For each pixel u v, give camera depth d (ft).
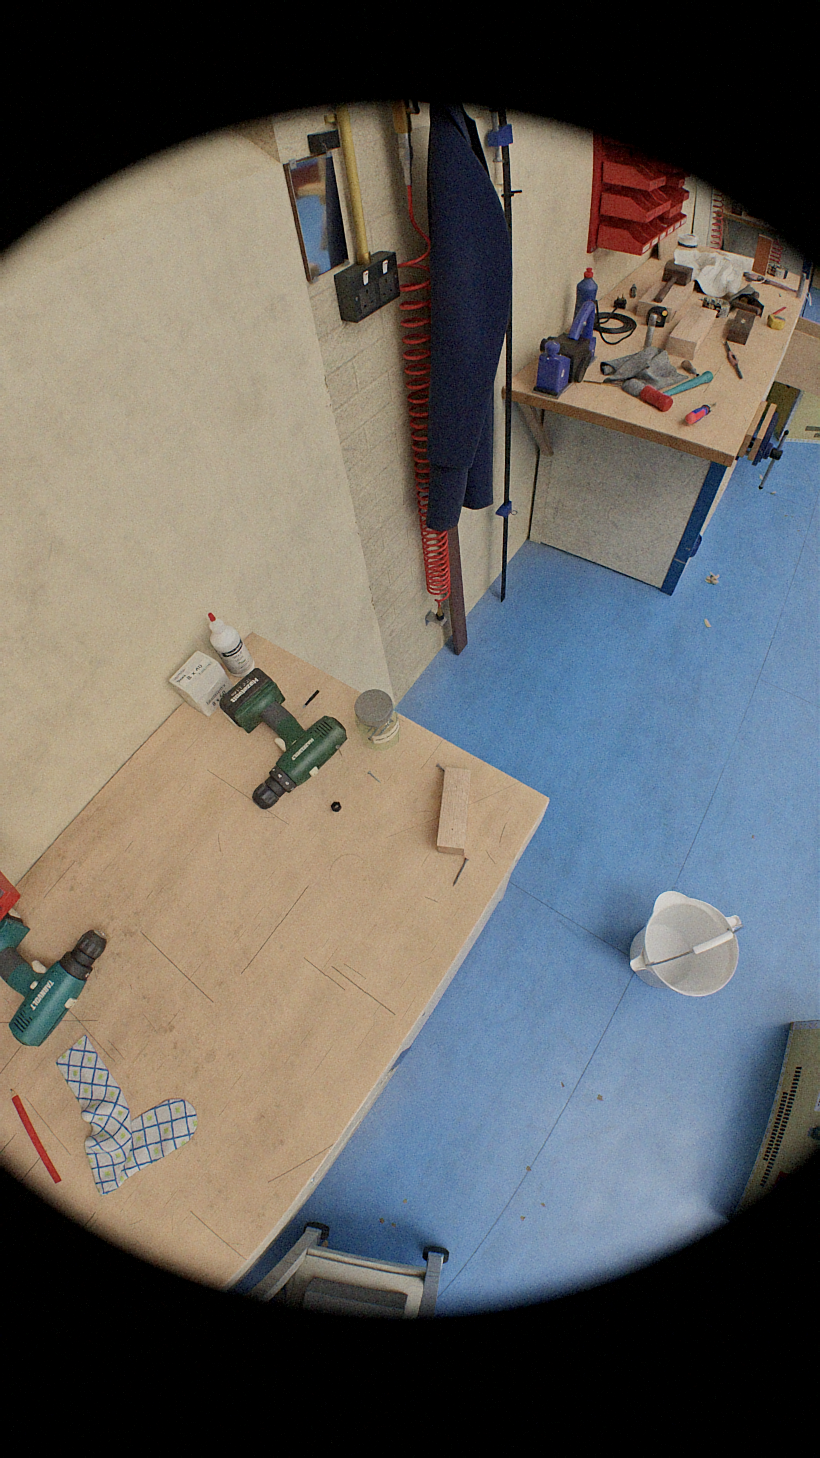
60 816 3.131
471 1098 4.601
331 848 2.964
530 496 7.496
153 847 3.071
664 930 5.100
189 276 2.257
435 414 3.811
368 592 5.006
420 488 4.699
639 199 4.905
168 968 2.705
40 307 1.811
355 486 4.109
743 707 6.347
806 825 5.515
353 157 2.455
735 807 5.726
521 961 5.184
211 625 3.294
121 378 2.260
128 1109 2.347
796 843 5.431
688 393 4.967
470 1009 5.006
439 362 3.481
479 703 6.771
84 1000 2.645
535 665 6.983
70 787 3.107
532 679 6.876
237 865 2.967
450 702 6.824
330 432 3.594
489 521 6.665
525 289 4.755
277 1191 2.134
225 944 2.747
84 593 2.635
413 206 3.118
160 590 3.039
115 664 3.005
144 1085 2.410
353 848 2.951
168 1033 2.534
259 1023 2.530
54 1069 2.464
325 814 3.072
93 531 2.519
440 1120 4.530
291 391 3.136
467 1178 4.255
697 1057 4.537
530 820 2.929
